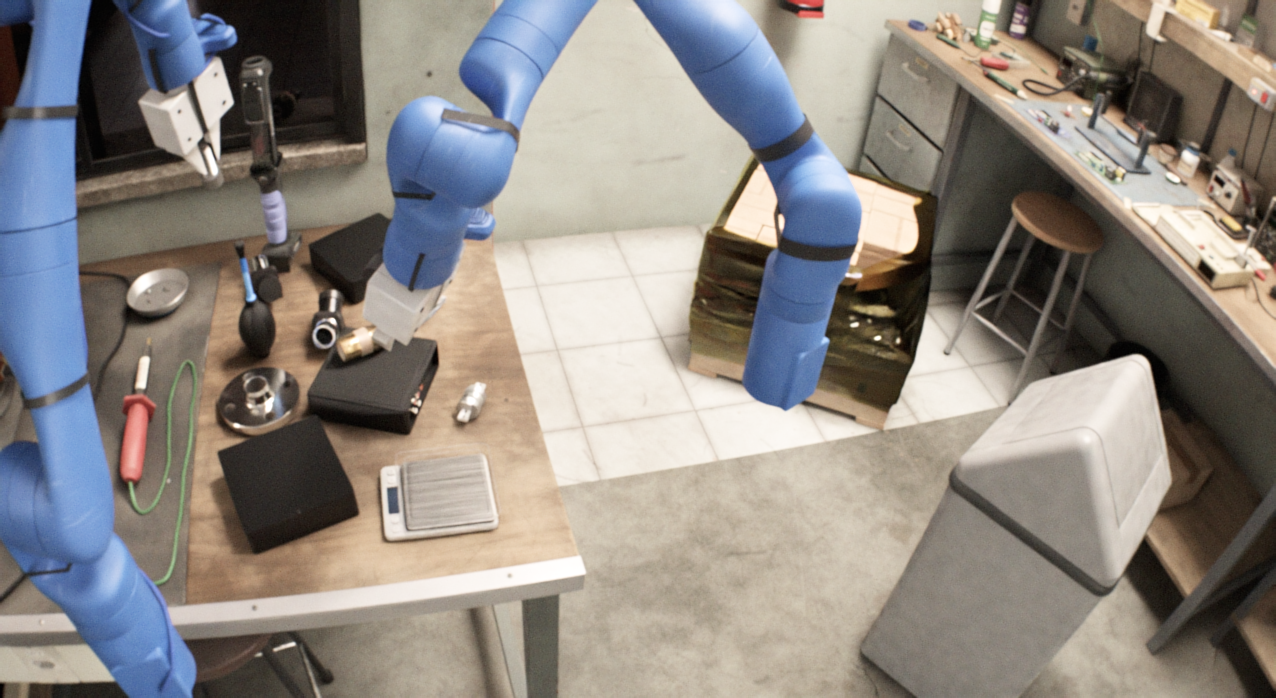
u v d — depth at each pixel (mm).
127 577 618
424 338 1113
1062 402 1399
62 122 466
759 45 834
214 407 1034
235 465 915
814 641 1871
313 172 1298
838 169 961
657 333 2652
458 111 643
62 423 510
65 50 447
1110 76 2291
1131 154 2067
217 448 982
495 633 1821
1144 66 2317
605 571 1979
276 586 847
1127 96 2428
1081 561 1283
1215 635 1841
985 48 2577
